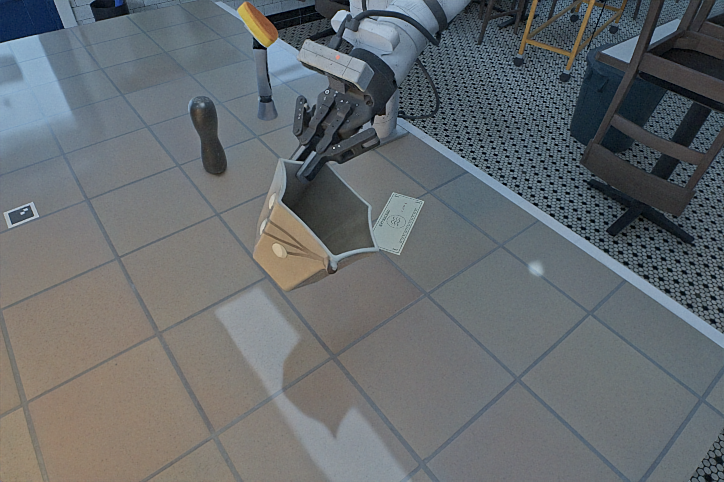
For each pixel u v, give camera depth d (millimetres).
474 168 974
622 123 1550
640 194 1576
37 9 2496
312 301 709
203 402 588
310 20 3631
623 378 634
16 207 831
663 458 557
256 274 742
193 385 604
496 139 2535
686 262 1926
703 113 1714
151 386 600
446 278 752
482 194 909
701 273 1884
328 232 603
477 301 721
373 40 511
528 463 550
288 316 688
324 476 531
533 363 647
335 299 713
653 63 1421
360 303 710
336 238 587
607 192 2196
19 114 1056
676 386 628
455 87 2948
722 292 1815
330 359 640
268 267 523
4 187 870
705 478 1304
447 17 574
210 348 644
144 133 1015
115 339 647
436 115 2689
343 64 487
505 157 2416
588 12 2734
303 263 491
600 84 2270
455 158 996
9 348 628
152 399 588
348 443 559
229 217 834
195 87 1170
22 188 869
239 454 545
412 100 2804
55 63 1246
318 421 577
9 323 657
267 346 650
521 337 677
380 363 639
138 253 764
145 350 637
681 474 544
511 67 3200
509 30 3698
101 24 1449
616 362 652
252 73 1235
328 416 582
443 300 720
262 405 589
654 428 584
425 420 584
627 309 721
